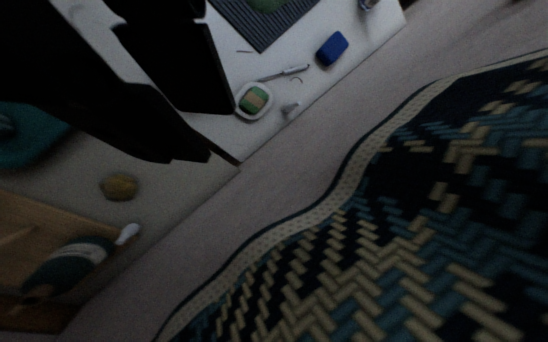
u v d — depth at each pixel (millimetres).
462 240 82
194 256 266
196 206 476
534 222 70
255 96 489
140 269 381
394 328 64
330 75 579
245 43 468
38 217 354
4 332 348
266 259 126
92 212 397
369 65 512
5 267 359
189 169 441
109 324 268
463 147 100
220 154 1261
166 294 231
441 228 90
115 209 411
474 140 98
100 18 364
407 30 555
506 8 252
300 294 91
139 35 54
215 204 405
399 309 69
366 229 115
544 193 70
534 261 65
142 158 64
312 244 119
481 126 102
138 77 413
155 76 69
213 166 460
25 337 358
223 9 426
